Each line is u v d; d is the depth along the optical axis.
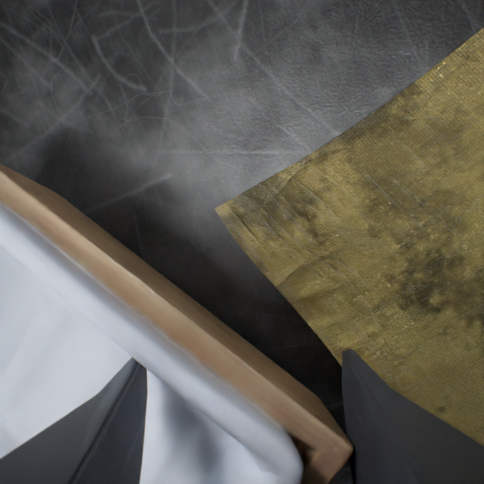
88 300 0.163
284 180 0.197
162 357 0.160
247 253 0.203
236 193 0.202
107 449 0.139
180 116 0.203
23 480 0.119
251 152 0.199
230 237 0.205
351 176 0.191
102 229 0.208
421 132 0.184
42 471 0.122
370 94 0.188
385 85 0.187
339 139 0.190
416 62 0.184
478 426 0.195
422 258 0.191
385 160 0.187
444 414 0.197
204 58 0.198
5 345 0.205
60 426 0.139
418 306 0.194
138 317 0.171
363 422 0.157
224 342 0.174
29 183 0.192
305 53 0.190
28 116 0.215
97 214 0.215
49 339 0.197
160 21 0.199
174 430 0.189
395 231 0.192
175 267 0.211
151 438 0.192
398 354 0.196
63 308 0.196
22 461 0.126
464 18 0.179
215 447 0.190
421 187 0.187
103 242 0.187
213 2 0.194
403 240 0.192
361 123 0.187
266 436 0.157
